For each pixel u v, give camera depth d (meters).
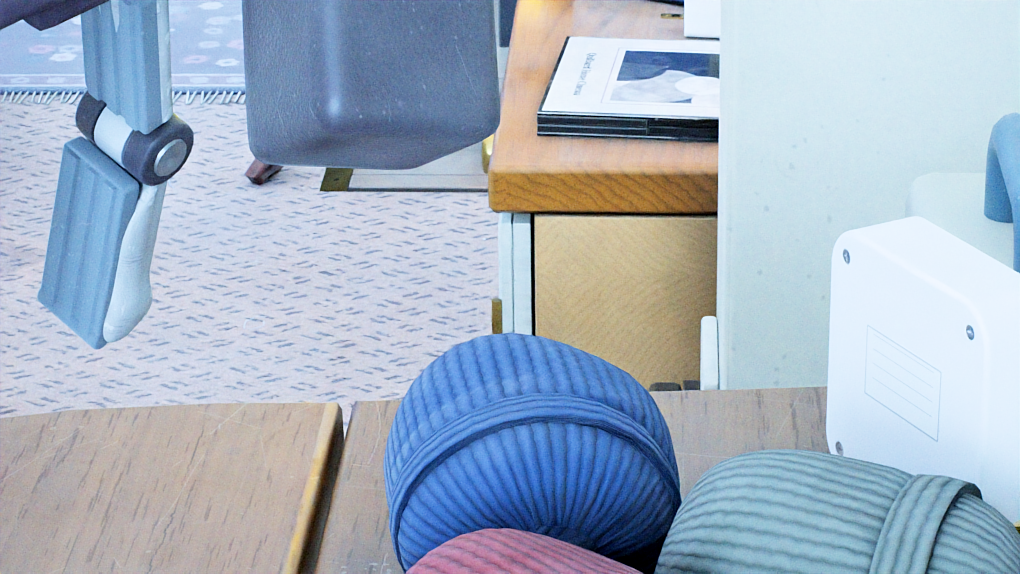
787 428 0.799
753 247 1.370
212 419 0.811
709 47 1.716
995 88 1.332
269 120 0.343
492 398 0.694
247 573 0.729
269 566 0.732
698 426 0.801
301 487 0.772
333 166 0.353
